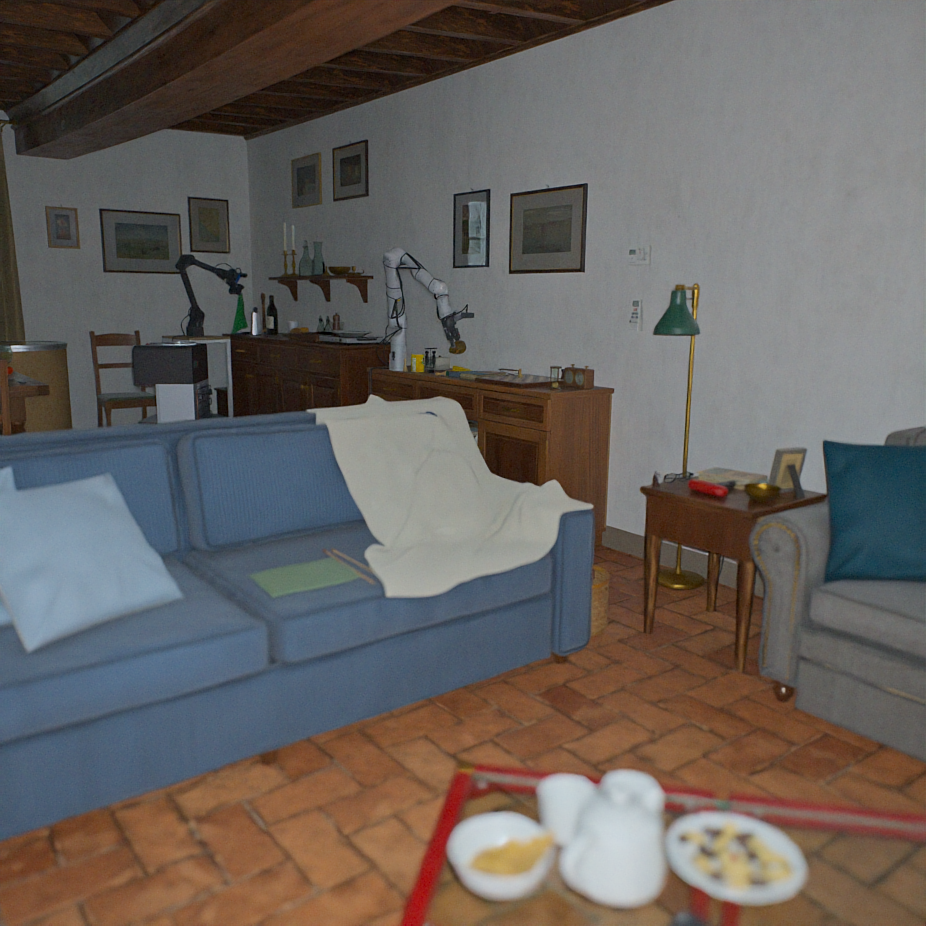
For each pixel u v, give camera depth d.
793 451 2.913
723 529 2.800
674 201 3.678
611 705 2.583
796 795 2.123
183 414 4.421
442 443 3.089
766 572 2.558
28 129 5.675
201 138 6.835
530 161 4.370
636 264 3.853
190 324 6.012
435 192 5.050
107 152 6.430
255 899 1.736
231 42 2.989
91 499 2.183
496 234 4.647
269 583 2.331
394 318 4.780
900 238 2.937
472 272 4.851
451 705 2.570
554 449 3.912
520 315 4.561
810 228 3.195
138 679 1.900
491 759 2.273
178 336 5.958
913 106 2.856
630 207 3.876
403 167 5.287
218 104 3.909
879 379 3.048
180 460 2.621
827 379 3.206
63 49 4.140
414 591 2.343
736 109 3.389
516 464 4.072
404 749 2.318
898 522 2.405
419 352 5.368
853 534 2.448
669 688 2.700
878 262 3.006
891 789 2.155
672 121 3.641
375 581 2.361
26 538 1.981
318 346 5.399
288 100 5.752
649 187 3.778
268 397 6.134
